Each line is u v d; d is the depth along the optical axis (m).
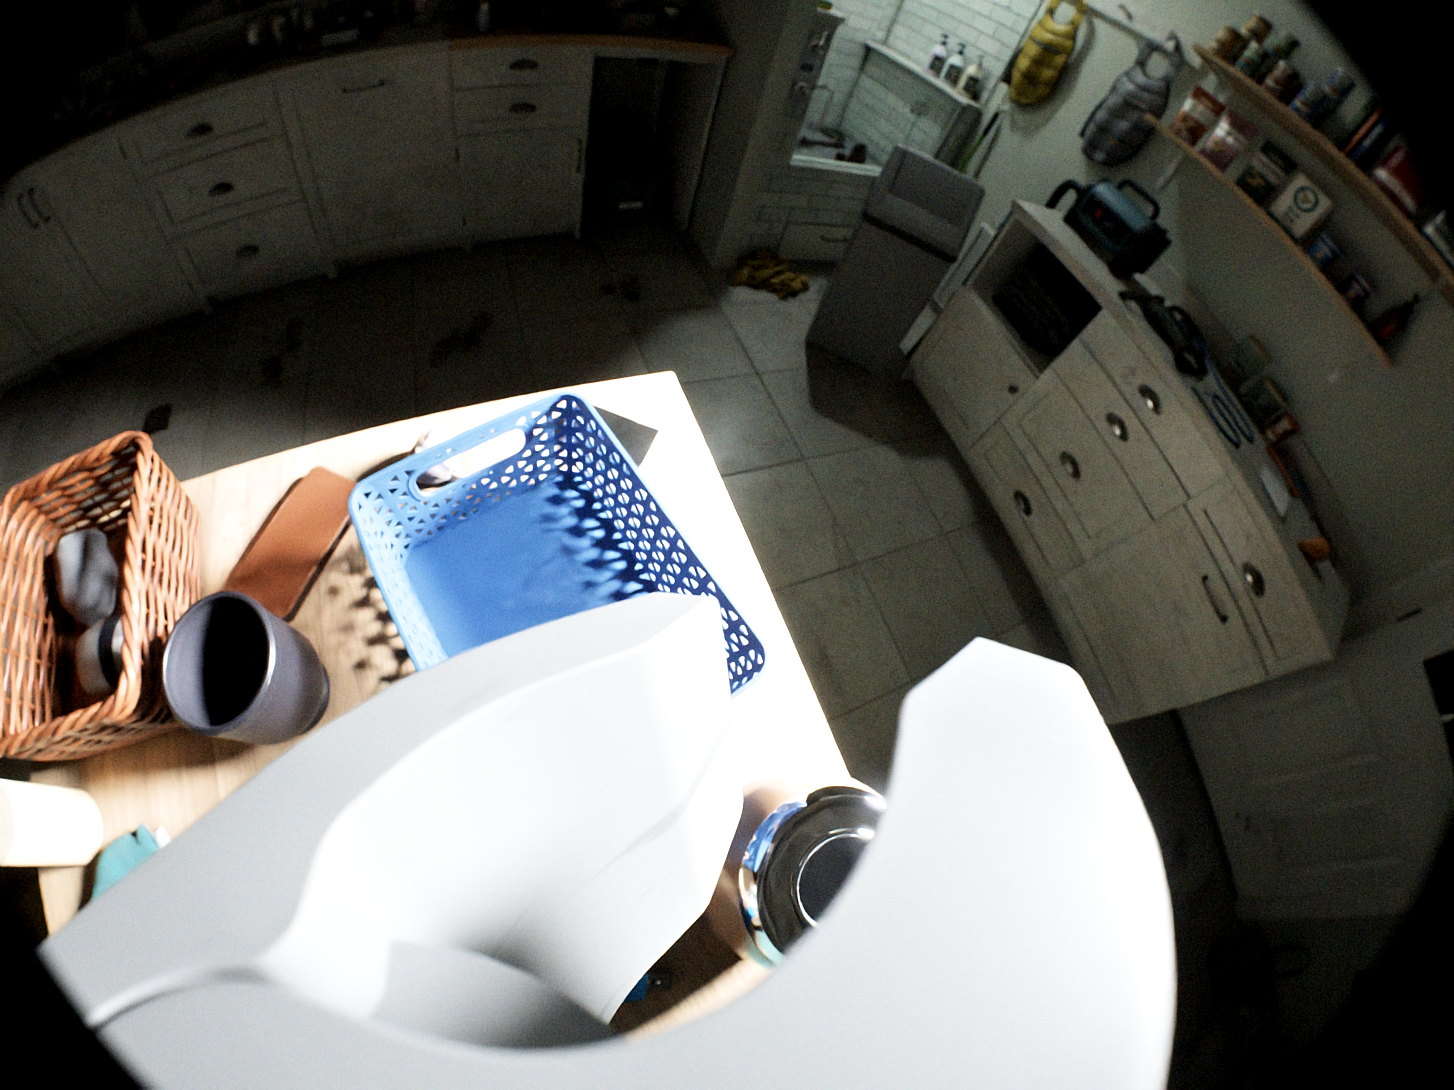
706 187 1.999
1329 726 0.999
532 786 0.059
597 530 0.468
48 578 0.264
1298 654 0.821
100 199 0.844
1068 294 1.375
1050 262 1.392
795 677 0.453
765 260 2.140
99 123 0.685
